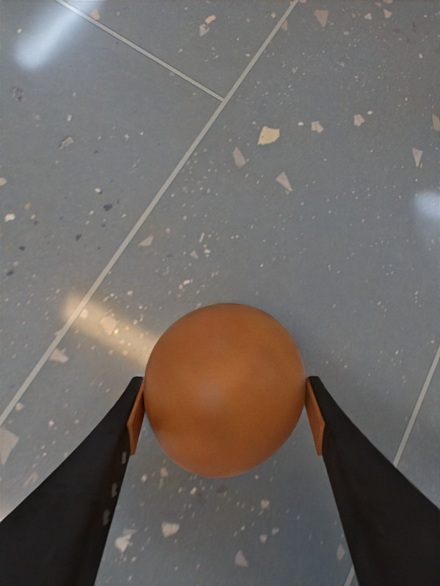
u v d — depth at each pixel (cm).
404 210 18.9
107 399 15.0
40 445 14.3
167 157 17.7
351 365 16.7
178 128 18.1
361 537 8.2
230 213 17.5
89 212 16.5
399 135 19.8
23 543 7.7
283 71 19.7
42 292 15.5
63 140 17.1
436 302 18.0
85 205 16.6
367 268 17.9
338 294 17.4
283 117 19.0
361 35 21.0
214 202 17.5
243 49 19.6
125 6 19.1
